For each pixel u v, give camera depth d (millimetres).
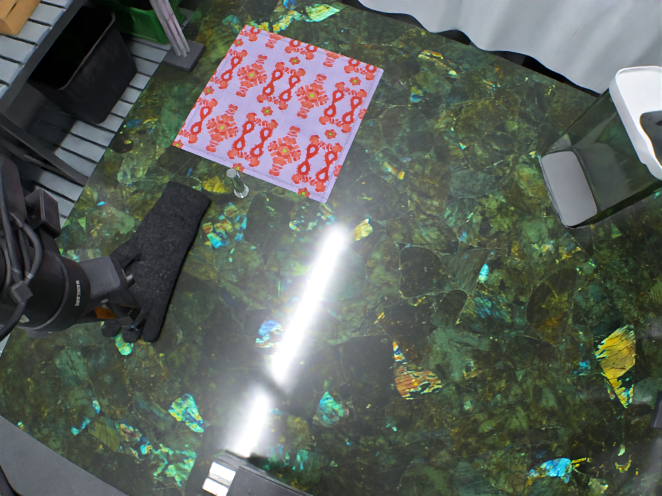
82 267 296
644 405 547
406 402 554
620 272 597
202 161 641
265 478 489
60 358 566
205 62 688
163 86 677
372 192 628
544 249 606
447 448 538
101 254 605
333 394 557
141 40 1396
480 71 684
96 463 530
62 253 605
